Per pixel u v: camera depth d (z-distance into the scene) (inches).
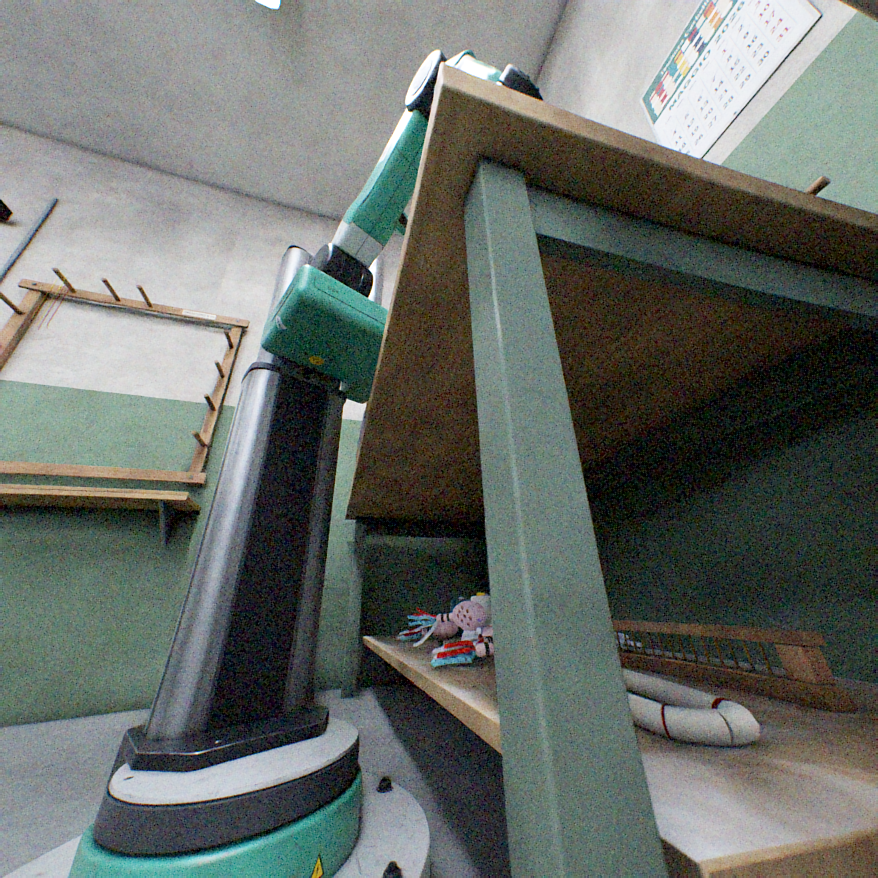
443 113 13.11
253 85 83.47
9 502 58.93
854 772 10.21
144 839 14.33
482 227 12.82
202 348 80.89
